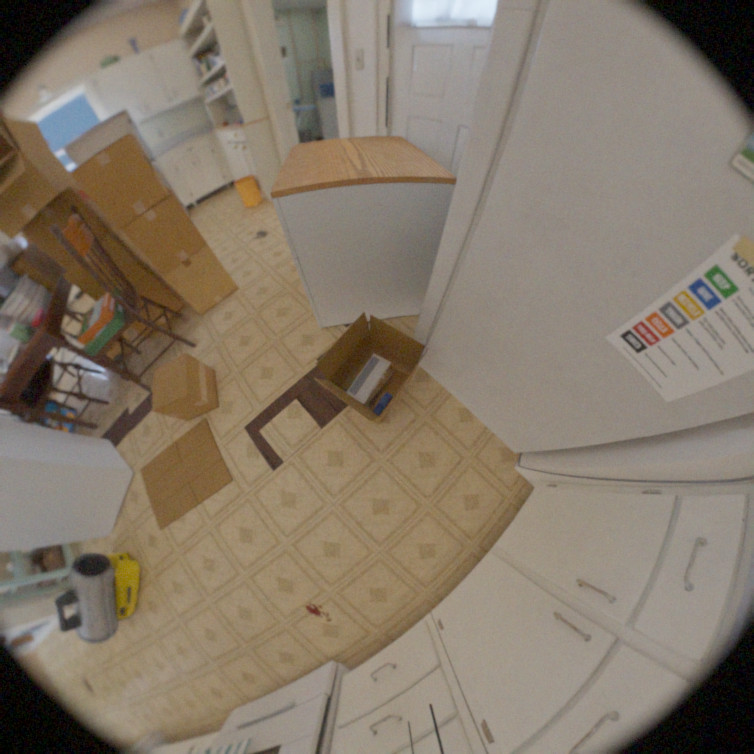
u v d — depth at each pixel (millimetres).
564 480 608
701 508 143
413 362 928
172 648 445
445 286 596
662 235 141
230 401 1051
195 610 578
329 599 664
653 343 226
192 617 557
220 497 845
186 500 818
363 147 700
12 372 356
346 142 759
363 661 522
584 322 331
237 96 979
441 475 891
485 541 751
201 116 1606
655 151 87
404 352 909
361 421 1004
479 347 655
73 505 483
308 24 1447
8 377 341
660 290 181
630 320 248
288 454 937
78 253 415
